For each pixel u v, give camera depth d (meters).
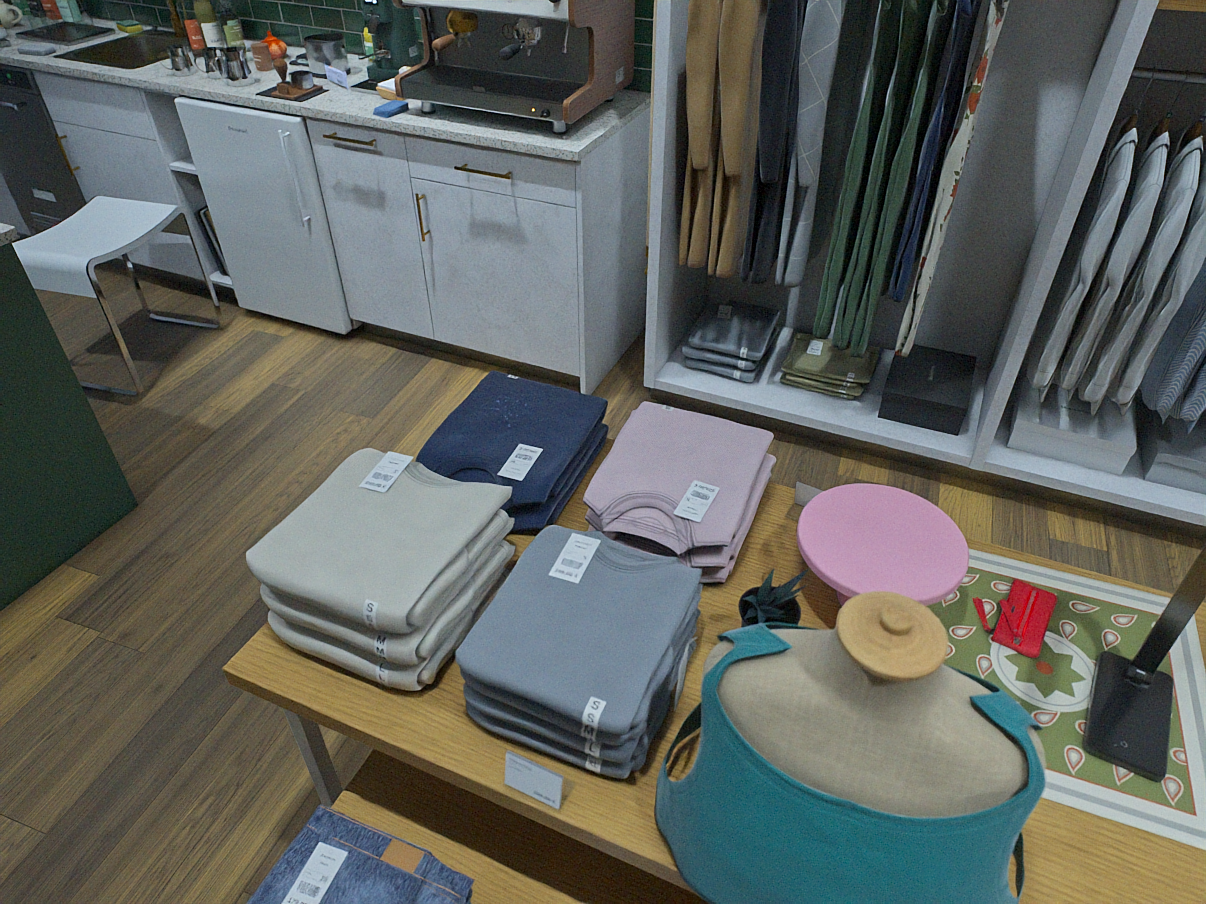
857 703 0.846
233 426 2.970
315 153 2.935
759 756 0.896
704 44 2.250
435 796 1.375
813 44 2.136
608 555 1.233
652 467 1.416
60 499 2.397
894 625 0.813
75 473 2.418
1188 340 2.227
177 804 1.891
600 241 2.824
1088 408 2.631
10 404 2.194
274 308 3.449
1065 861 1.037
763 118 2.303
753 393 2.887
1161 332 2.194
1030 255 2.614
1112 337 2.310
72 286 2.833
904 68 2.165
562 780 1.059
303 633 1.234
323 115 2.800
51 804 1.892
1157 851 1.047
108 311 2.880
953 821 0.844
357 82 3.027
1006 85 2.467
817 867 0.885
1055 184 2.471
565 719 1.061
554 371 3.162
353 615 1.123
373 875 1.135
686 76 2.453
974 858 0.853
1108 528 2.573
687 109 2.383
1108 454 2.532
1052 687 1.230
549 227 2.712
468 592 1.235
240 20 3.459
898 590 1.188
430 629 1.161
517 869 1.285
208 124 3.009
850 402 2.846
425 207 2.873
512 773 1.093
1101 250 2.149
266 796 1.905
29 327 2.186
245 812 1.876
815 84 2.196
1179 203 2.033
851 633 0.832
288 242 3.190
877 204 2.438
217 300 3.396
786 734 0.893
